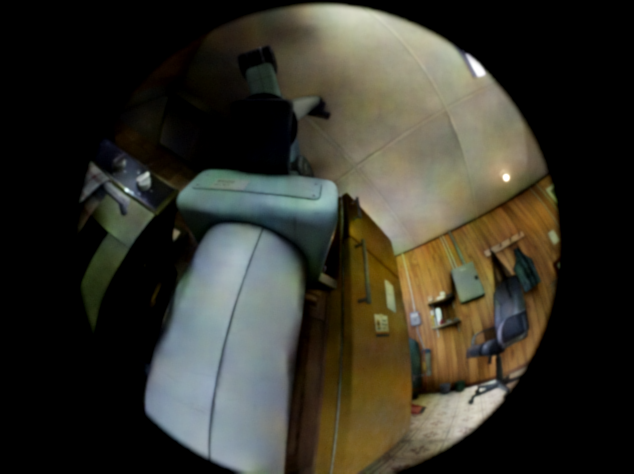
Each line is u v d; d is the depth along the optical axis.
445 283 2.007
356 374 0.475
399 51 0.698
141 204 0.250
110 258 0.165
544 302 0.682
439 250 2.318
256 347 0.118
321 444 0.330
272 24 0.556
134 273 0.259
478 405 0.493
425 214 2.108
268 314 0.140
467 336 1.408
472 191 1.647
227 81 0.987
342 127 1.385
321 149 1.592
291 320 0.162
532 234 1.102
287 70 0.962
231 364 0.098
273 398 0.105
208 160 0.972
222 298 0.125
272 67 0.267
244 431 0.070
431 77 0.809
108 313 0.146
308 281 0.286
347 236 0.888
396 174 1.715
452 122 1.091
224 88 1.041
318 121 1.357
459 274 1.818
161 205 0.291
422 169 1.603
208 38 0.525
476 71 0.508
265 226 0.184
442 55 0.575
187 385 0.073
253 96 0.144
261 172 0.211
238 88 1.065
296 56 0.854
